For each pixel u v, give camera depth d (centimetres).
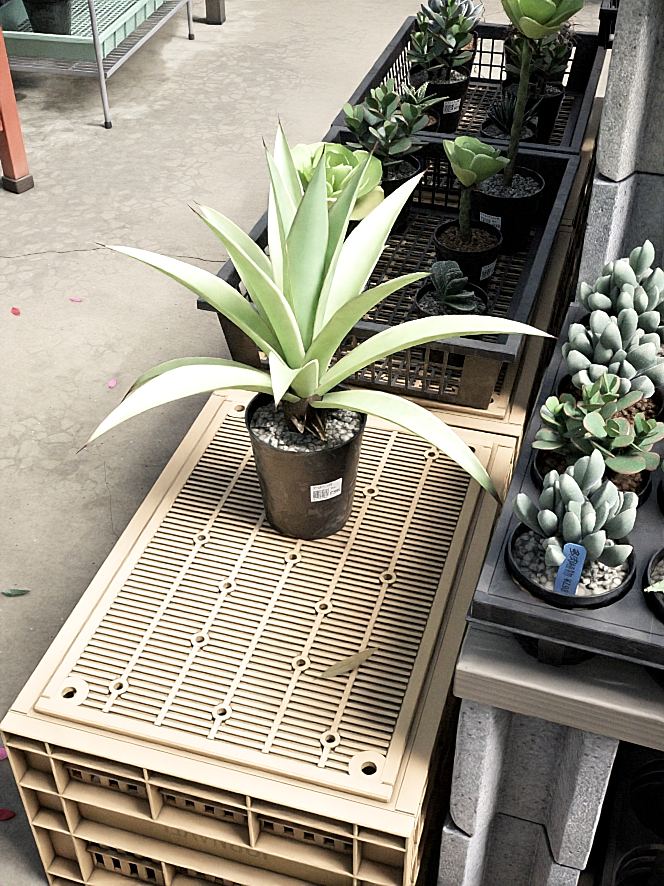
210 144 250.1
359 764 89.9
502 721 85.2
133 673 97.4
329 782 88.6
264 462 104.9
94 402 173.7
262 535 111.1
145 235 216.6
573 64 199.5
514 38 177.5
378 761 90.1
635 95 101.3
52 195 230.3
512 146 148.5
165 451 164.1
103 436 167.0
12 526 151.5
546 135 180.9
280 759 90.3
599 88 275.4
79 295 199.0
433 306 130.2
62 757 94.0
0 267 207.0
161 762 91.0
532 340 139.8
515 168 155.7
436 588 105.3
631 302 93.0
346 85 277.7
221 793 91.1
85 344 186.6
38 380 178.5
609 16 175.0
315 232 91.8
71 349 185.4
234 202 227.5
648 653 72.7
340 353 135.8
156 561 108.6
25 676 131.2
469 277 142.1
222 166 241.0
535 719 86.2
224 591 105.0
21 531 150.7
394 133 149.0
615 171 105.7
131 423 169.5
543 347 142.4
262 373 101.6
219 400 130.1
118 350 185.1
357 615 102.6
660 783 111.3
